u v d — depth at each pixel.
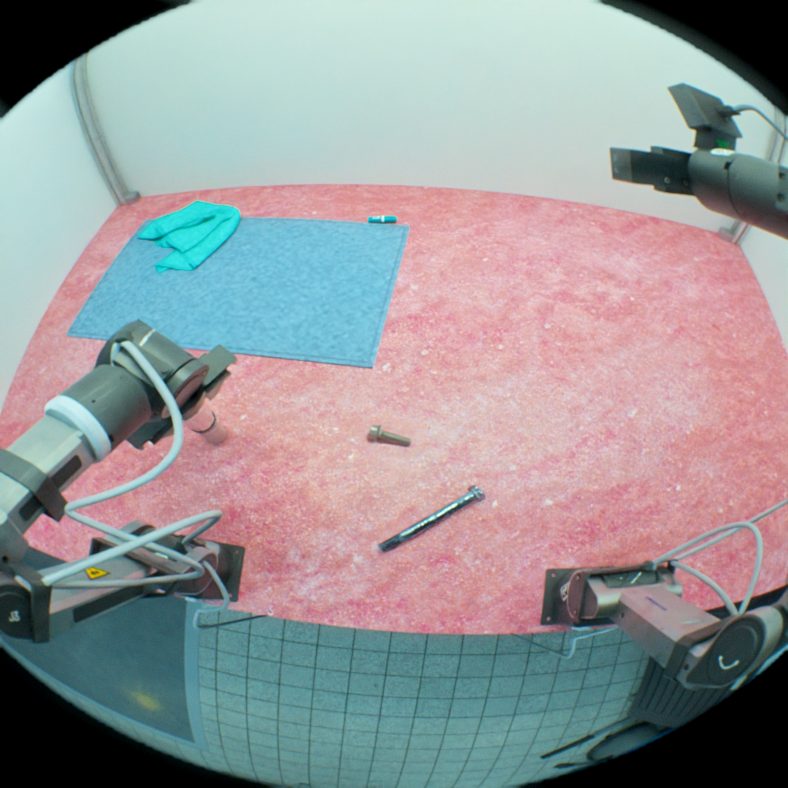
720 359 0.682
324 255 0.785
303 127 0.747
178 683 1.097
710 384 0.658
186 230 0.813
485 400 0.650
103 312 0.739
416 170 0.849
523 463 0.604
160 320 0.724
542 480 0.591
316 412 0.644
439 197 0.871
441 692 1.130
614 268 0.778
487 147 0.769
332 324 0.711
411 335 0.704
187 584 0.386
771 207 0.162
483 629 0.493
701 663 0.157
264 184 0.904
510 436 0.623
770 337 0.708
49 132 0.536
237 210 0.840
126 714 0.930
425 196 0.873
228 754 0.889
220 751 0.895
